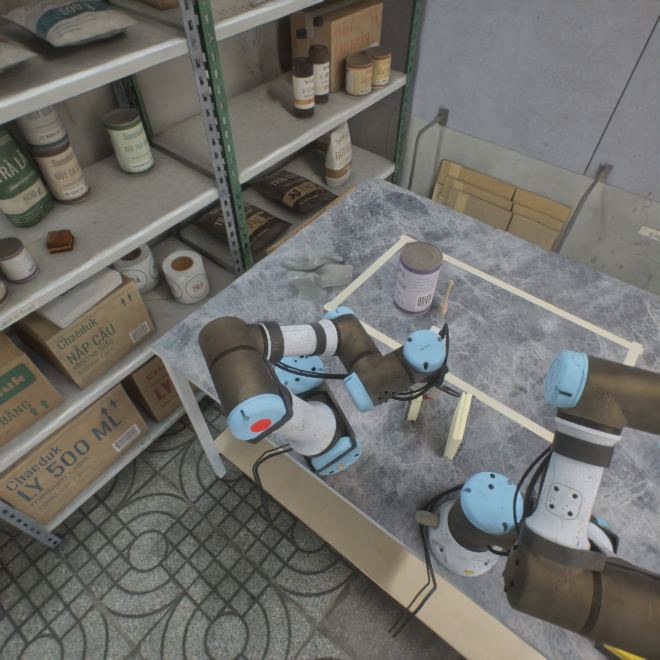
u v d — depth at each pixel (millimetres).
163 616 1471
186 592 1514
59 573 1547
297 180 1974
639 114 1535
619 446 971
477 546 738
